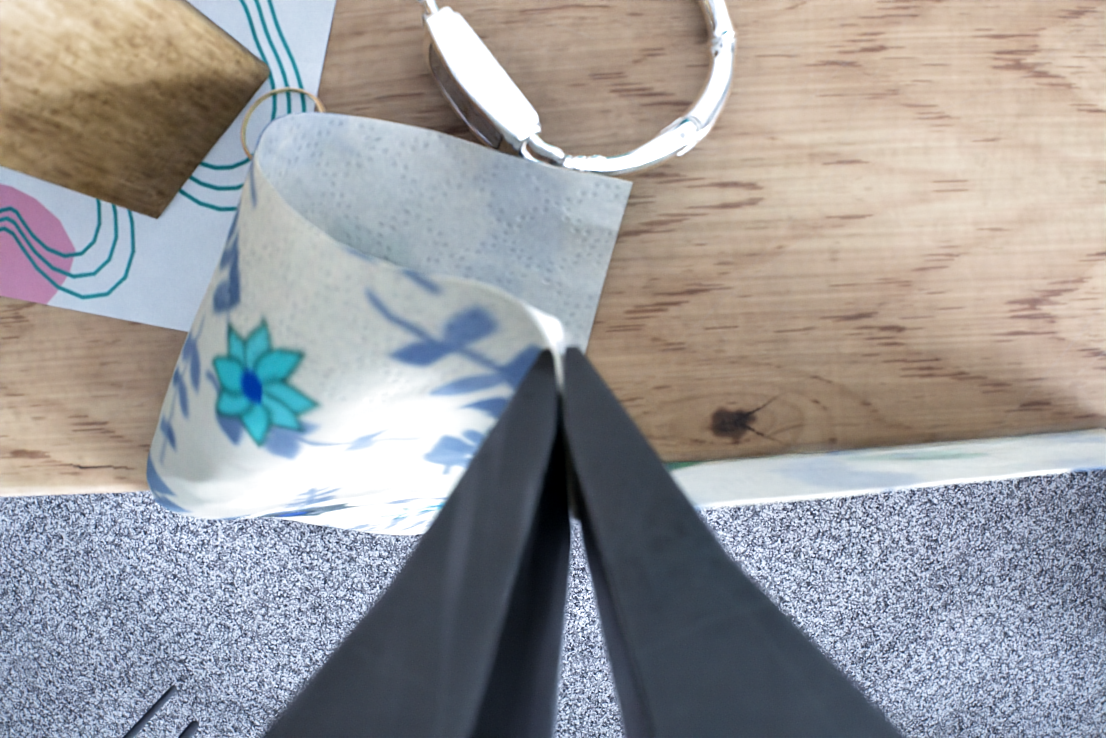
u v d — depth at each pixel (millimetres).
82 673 1270
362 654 68
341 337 127
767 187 196
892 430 200
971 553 1218
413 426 152
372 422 143
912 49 192
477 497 82
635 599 70
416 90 196
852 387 200
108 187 177
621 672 78
